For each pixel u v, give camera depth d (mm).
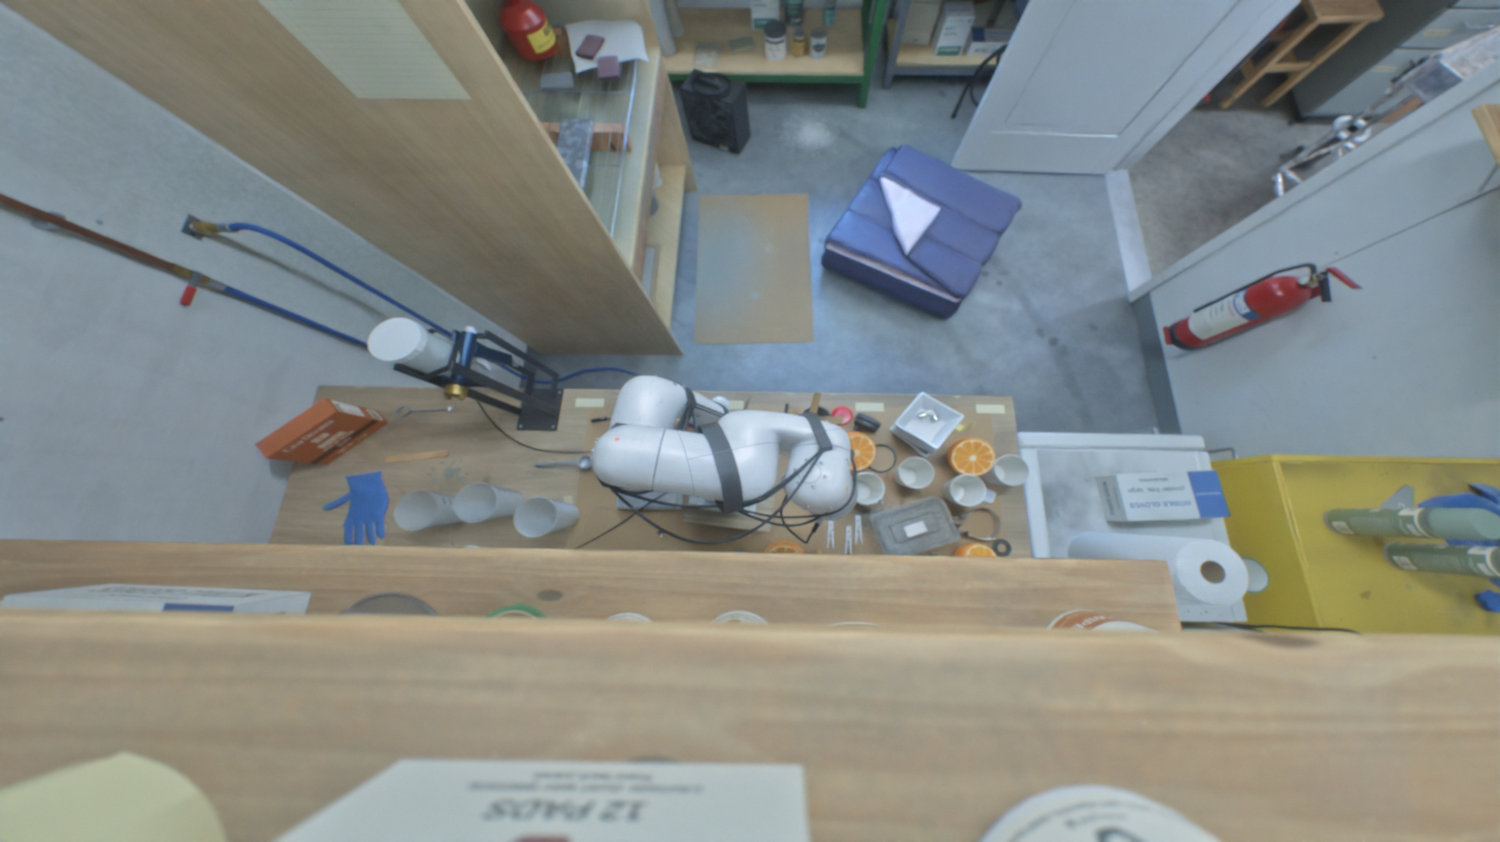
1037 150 2128
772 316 2056
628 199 1377
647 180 1445
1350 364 1266
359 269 1159
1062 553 977
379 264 1215
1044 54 1696
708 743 162
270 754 161
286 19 640
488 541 931
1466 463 950
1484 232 1027
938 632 175
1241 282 1575
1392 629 862
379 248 1209
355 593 475
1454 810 156
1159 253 2143
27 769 160
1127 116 1939
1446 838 153
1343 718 163
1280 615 930
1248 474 1000
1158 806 149
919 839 154
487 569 481
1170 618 465
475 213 1058
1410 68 1480
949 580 476
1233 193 2234
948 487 893
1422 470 944
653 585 476
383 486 958
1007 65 1739
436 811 132
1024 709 164
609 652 170
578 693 166
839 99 2406
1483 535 716
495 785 145
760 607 470
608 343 1876
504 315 1619
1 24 627
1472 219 1046
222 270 878
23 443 652
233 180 892
